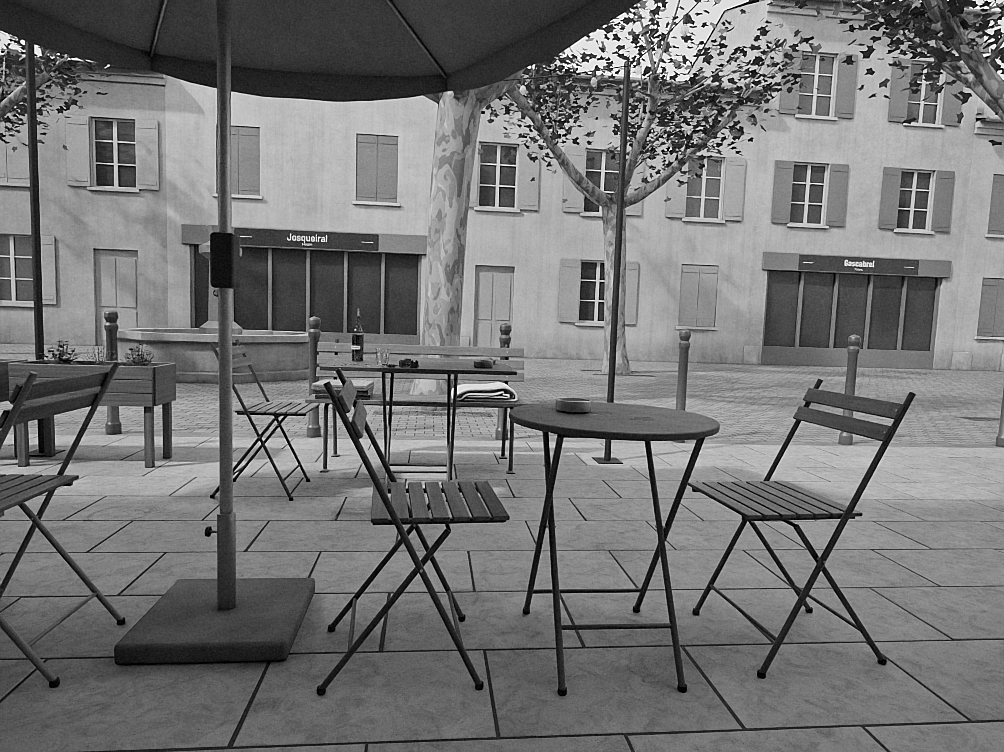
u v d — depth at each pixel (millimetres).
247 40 2728
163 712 1570
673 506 1877
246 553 2611
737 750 1501
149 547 2644
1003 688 1805
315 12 2585
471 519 1705
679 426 1716
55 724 1512
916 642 2055
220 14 1823
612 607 2234
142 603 2141
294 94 2895
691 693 1727
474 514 1699
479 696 1681
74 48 2535
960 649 2019
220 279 1875
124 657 1759
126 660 1761
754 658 1923
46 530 1952
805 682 1801
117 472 3810
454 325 6800
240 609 1990
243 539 2771
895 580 2565
